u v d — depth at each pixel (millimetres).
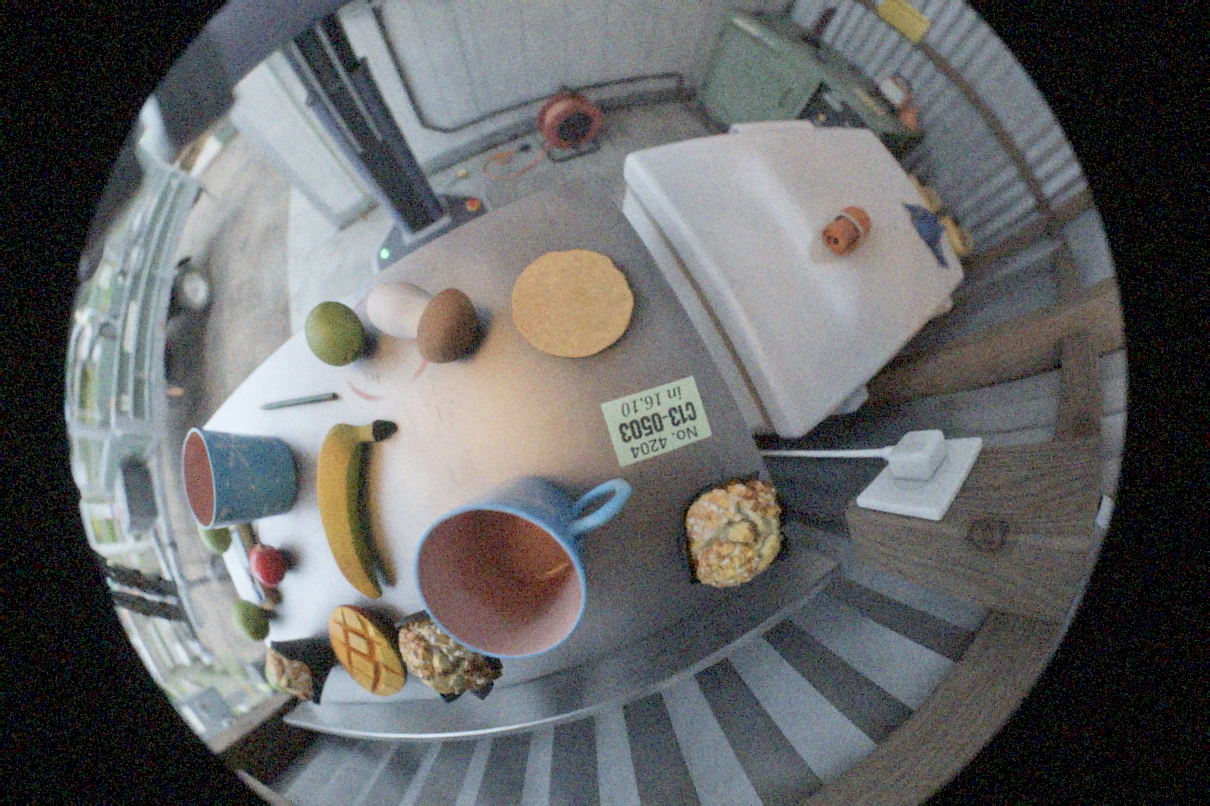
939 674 68
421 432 277
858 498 193
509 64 921
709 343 468
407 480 269
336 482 231
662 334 299
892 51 503
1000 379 248
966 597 81
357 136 507
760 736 128
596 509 274
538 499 196
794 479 579
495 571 249
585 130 1218
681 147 404
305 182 875
